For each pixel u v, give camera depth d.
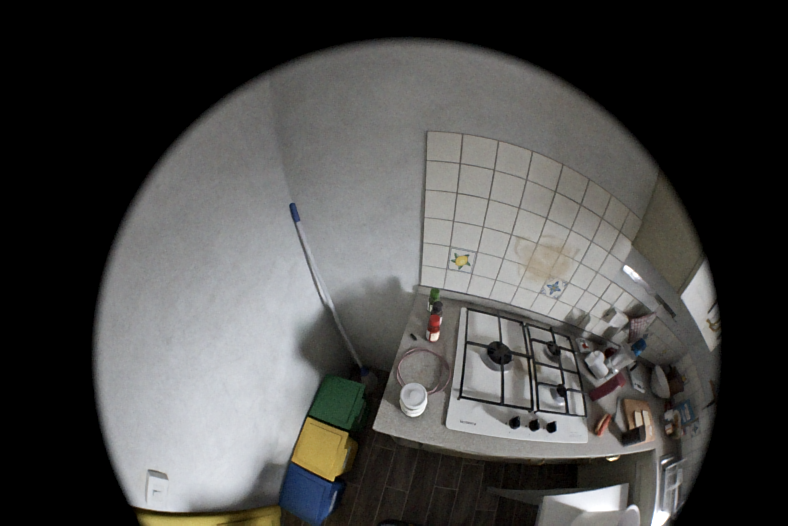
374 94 0.156
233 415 0.482
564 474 1.001
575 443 0.417
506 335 0.662
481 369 0.583
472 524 0.904
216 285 0.346
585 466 0.839
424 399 0.437
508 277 0.608
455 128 0.239
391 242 0.630
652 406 0.402
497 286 0.659
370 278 0.807
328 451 0.875
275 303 0.636
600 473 0.657
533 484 1.012
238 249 0.382
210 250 0.281
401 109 0.206
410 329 0.683
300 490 0.735
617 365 0.467
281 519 0.854
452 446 0.459
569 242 0.393
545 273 0.530
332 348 1.209
